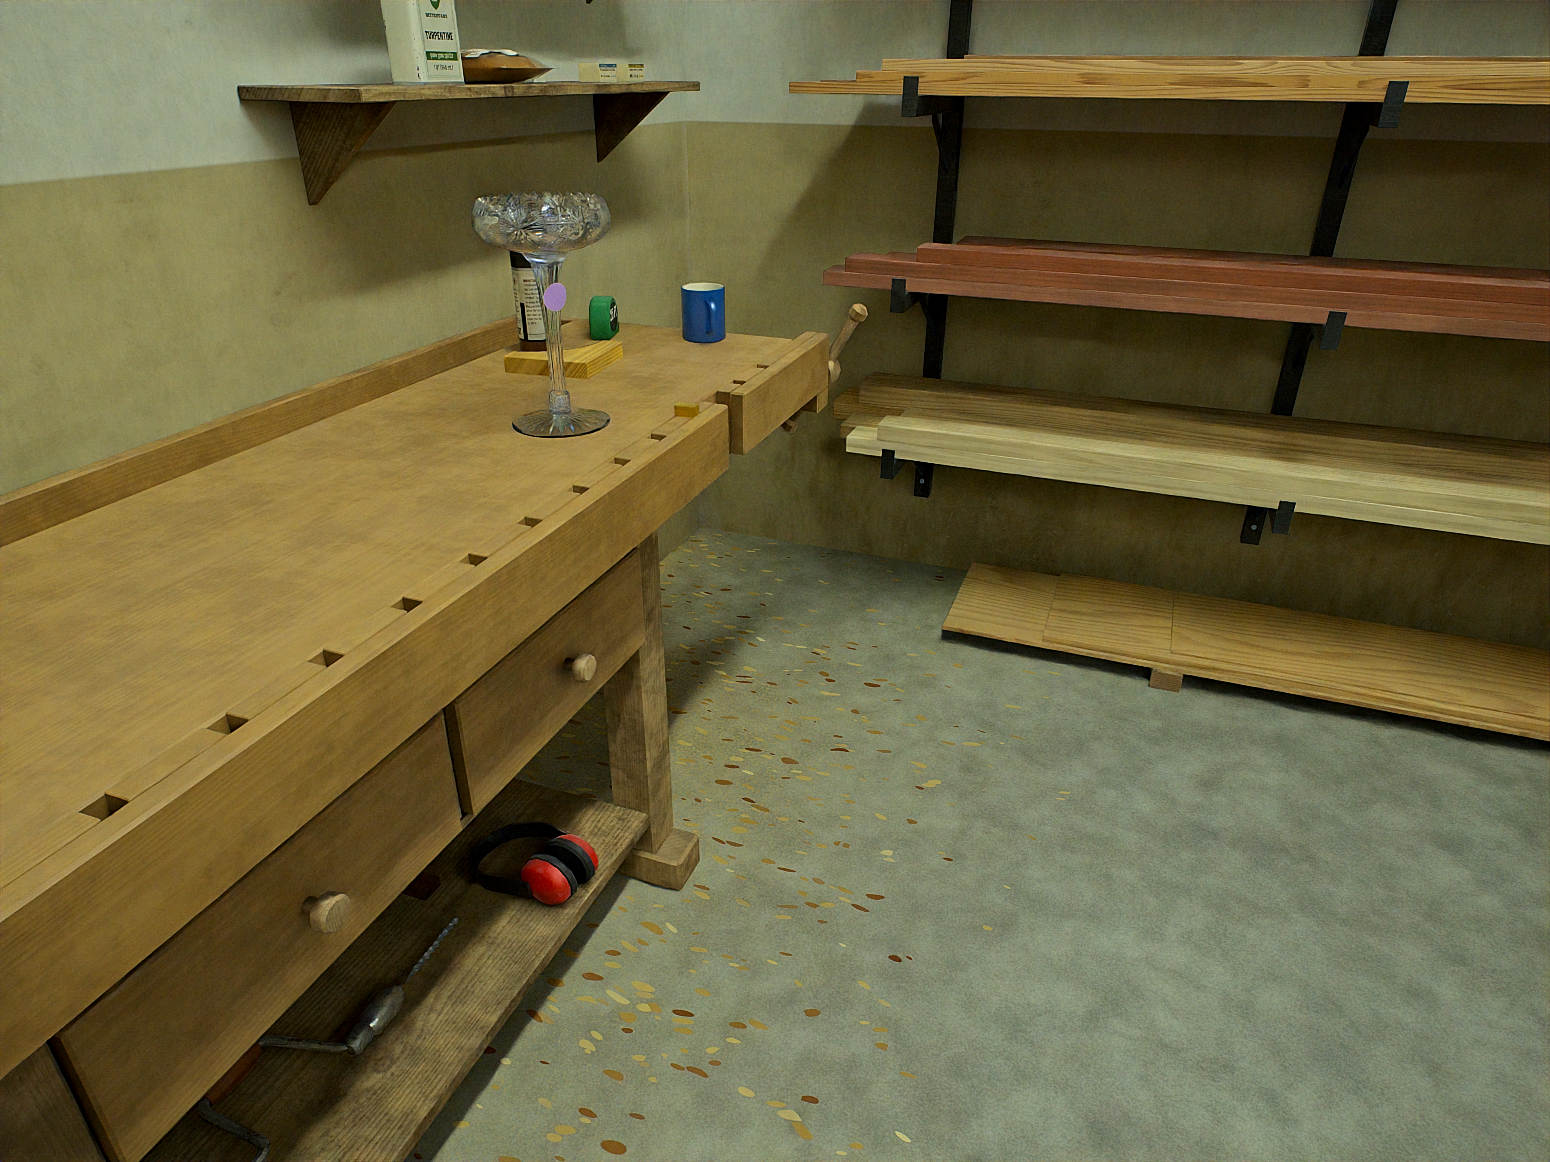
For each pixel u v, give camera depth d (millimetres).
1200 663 2361
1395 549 2517
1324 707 2340
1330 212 2222
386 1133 1217
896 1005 1586
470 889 1579
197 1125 1225
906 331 2719
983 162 2467
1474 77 1736
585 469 1269
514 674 1226
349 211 1642
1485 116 2086
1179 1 2186
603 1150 1370
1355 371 2376
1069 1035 1539
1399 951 1691
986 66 1999
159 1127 833
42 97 1176
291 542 1069
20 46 1145
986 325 2636
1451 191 2161
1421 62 1755
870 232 2638
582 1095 1444
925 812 1999
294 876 931
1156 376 2541
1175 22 2205
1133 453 2247
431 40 1520
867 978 1633
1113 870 1858
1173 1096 1449
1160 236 2399
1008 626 2549
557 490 1206
